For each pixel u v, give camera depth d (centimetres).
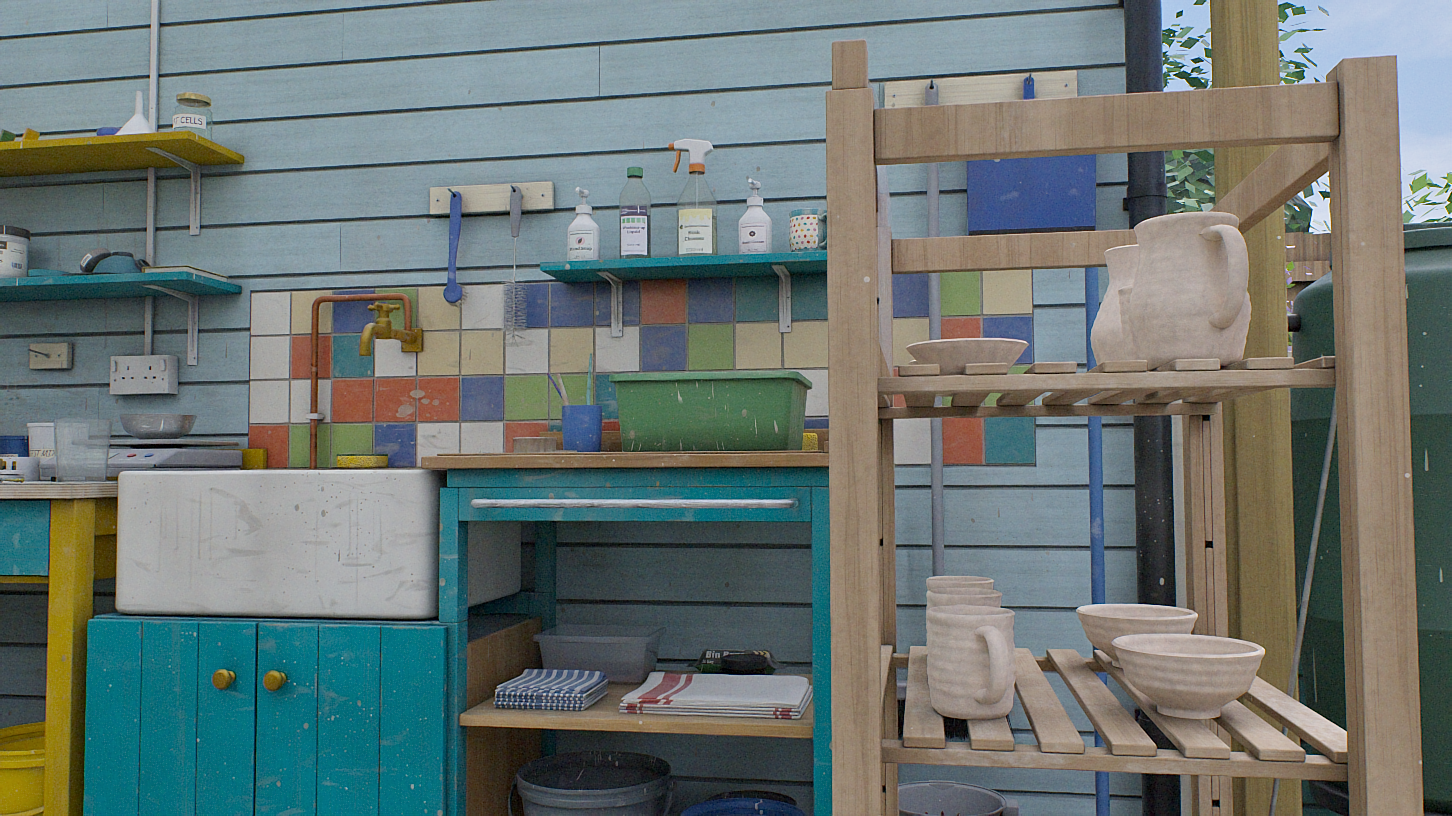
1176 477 221.5
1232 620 151.3
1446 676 168.3
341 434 252.8
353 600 190.2
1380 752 87.4
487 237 249.0
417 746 184.8
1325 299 183.9
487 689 203.6
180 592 195.8
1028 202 224.5
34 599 264.3
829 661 175.9
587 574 241.4
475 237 249.5
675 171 233.8
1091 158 221.4
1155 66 214.9
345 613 190.4
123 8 267.7
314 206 256.6
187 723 192.2
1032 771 223.7
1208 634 142.4
